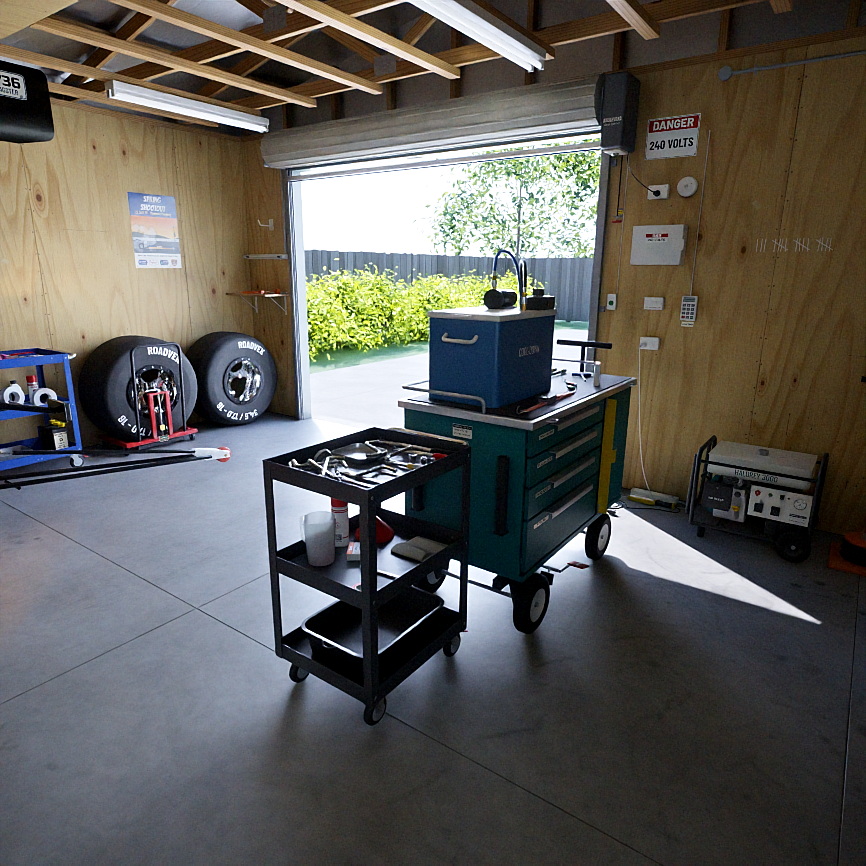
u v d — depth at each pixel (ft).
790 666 7.634
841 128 10.176
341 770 5.984
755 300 11.443
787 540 10.337
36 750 6.190
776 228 11.009
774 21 10.615
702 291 11.948
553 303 8.517
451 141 13.661
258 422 19.282
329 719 6.657
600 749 6.280
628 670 7.524
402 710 6.804
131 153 16.145
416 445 7.418
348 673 6.735
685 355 12.382
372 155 15.133
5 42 13.013
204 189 18.007
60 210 14.988
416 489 8.163
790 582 9.699
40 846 5.170
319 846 5.197
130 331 16.884
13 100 7.200
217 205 18.435
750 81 10.782
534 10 12.791
